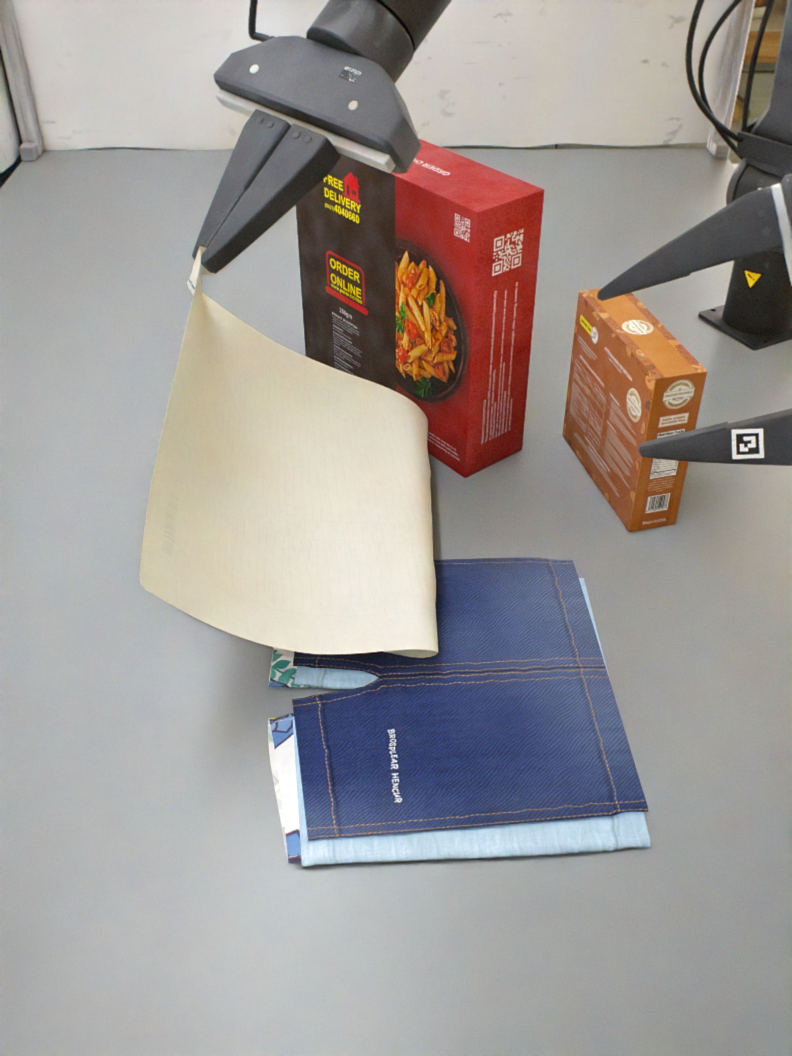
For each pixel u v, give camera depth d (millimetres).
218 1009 491
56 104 1353
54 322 1016
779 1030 481
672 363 694
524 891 537
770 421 566
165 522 547
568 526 766
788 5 826
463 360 754
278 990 498
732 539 753
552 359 953
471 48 1312
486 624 677
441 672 644
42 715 631
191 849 558
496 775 584
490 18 1289
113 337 992
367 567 657
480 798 572
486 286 719
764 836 561
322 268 852
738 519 771
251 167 614
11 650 674
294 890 539
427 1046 477
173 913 529
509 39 1301
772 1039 478
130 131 1381
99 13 1291
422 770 587
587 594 704
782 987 497
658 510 754
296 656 655
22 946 516
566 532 761
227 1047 477
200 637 681
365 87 586
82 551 749
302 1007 491
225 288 1070
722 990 496
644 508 749
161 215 1216
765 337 972
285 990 498
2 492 805
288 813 573
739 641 674
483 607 689
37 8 1282
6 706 637
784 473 815
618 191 1260
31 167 1340
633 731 617
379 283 797
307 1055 474
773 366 940
